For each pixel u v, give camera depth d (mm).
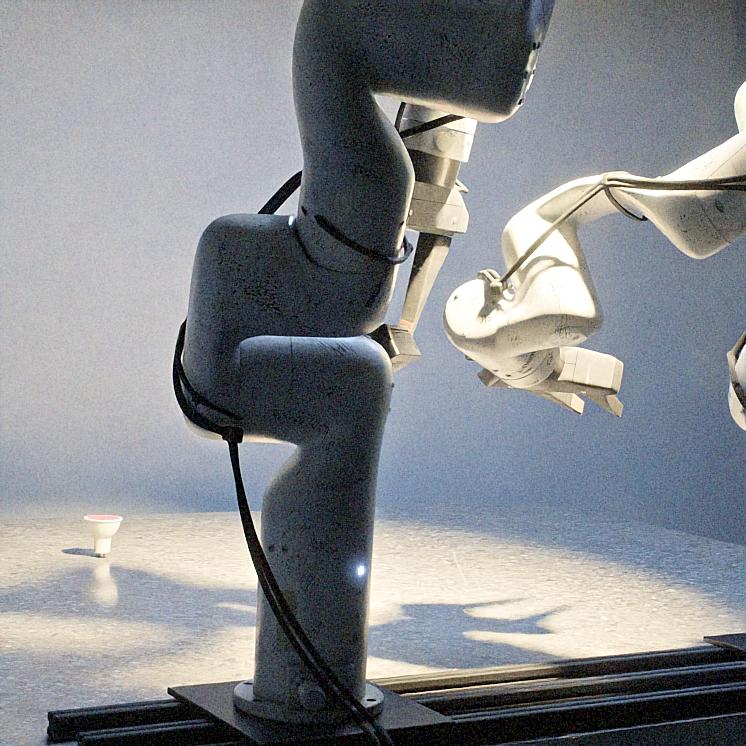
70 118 2561
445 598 1947
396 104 2873
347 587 1287
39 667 1510
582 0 3070
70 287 2582
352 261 1192
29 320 2551
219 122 2696
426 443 2961
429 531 2477
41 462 2579
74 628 1682
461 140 1584
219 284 1192
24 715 1346
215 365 1229
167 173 2654
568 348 1652
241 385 1256
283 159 2764
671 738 1428
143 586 1926
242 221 1209
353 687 1286
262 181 2746
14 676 1473
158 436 2681
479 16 1142
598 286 3142
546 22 1208
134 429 2658
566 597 1995
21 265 2537
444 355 2967
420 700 1382
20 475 2562
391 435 2920
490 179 2991
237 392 1255
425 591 1986
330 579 1279
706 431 3318
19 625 1683
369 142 1143
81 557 2099
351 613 1291
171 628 1705
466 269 2978
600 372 1644
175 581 1968
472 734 1329
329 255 1192
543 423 3097
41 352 2565
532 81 3024
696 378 3293
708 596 2052
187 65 2658
